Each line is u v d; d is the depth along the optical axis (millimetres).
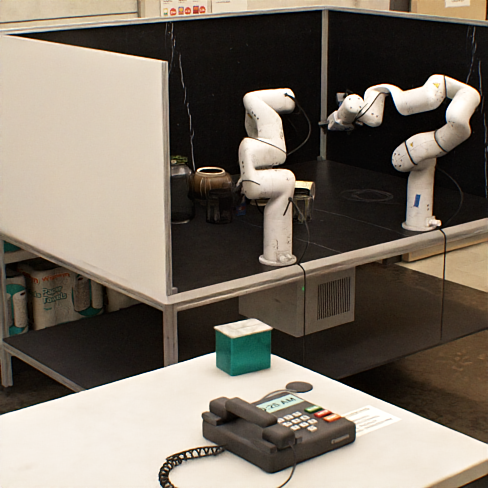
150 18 4838
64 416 2307
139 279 3788
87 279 5105
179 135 5081
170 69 4978
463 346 5236
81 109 3884
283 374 2512
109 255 3907
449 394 4726
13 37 4171
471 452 2149
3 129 4342
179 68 5006
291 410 2235
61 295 5037
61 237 4140
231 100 5216
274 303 4775
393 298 5158
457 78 4898
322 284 4726
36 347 4601
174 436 2221
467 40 4820
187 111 5080
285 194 3943
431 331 4760
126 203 3769
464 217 4593
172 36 4949
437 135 4242
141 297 3837
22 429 2249
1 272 4641
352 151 5469
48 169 4128
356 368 4387
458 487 2109
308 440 2114
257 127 3997
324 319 4777
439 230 4427
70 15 5120
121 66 3654
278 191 3935
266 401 2276
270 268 3963
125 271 3846
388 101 5232
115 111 3725
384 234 4362
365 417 2299
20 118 4224
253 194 3917
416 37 5035
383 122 5280
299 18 5358
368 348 4583
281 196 3947
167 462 2076
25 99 4171
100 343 4643
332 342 4647
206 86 5115
